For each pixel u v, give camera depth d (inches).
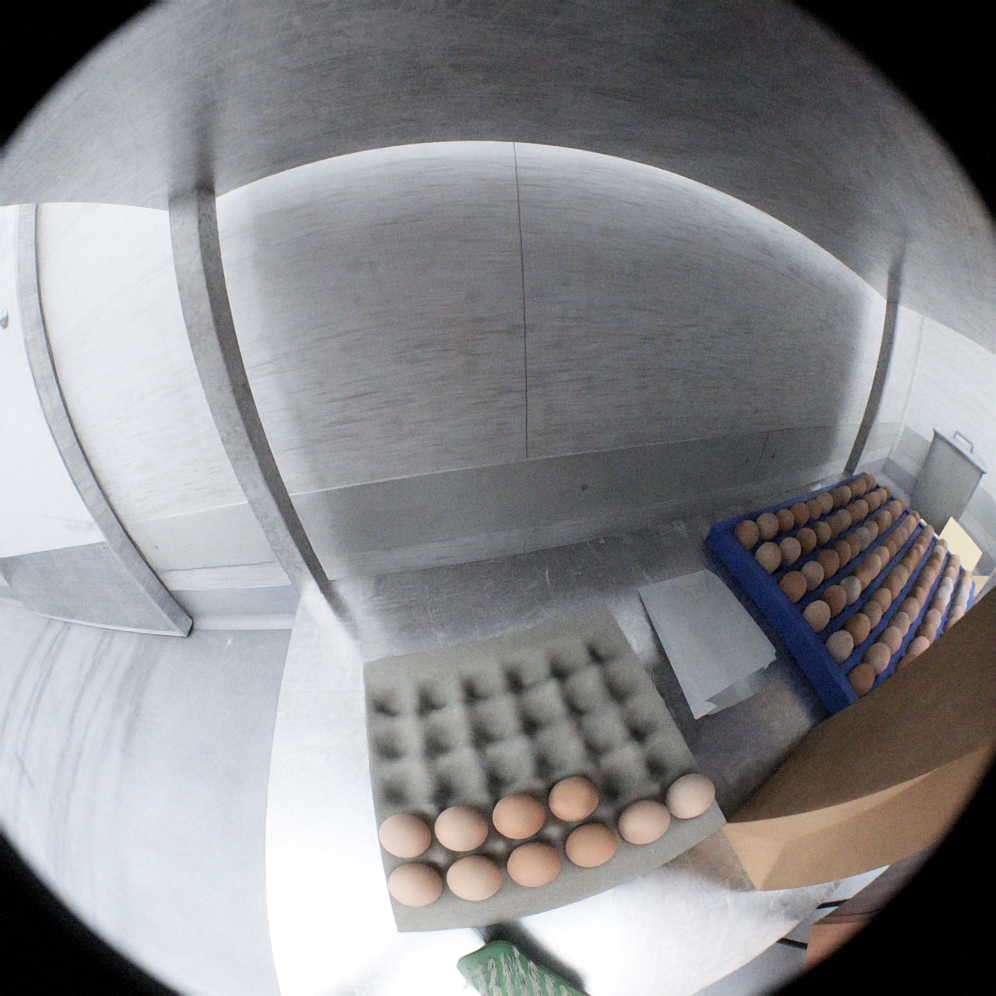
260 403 16.12
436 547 23.86
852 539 13.25
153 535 18.87
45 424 9.74
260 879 7.68
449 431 19.13
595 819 7.16
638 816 6.20
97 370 11.61
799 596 12.02
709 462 23.39
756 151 4.75
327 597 17.66
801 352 18.89
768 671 10.75
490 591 17.61
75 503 13.47
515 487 21.68
